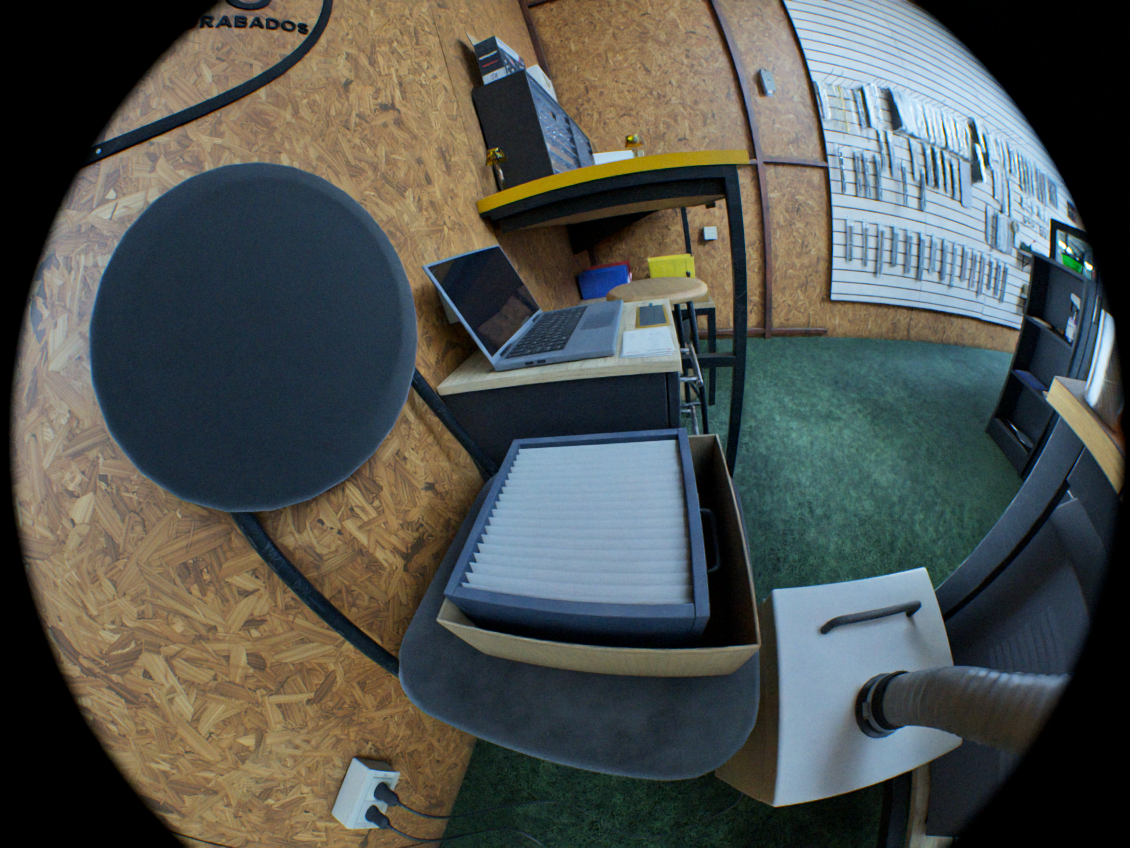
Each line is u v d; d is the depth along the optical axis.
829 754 0.142
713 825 0.259
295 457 0.213
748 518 0.831
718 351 1.721
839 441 0.941
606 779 0.401
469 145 0.557
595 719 0.213
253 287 0.169
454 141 0.501
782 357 1.515
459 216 0.560
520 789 0.401
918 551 0.517
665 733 0.189
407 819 0.251
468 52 0.450
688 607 0.176
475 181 0.600
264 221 0.165
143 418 0.087
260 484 0.182
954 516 0.506
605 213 0.870
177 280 0.100
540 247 0.996
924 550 0.503
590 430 0.504
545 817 0.339
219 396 0.149
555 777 0.419
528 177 0.665
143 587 0.084
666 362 0.397
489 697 0.245
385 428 0.322
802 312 1.578
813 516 0.754
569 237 1.334
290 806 0.107
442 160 0.478
